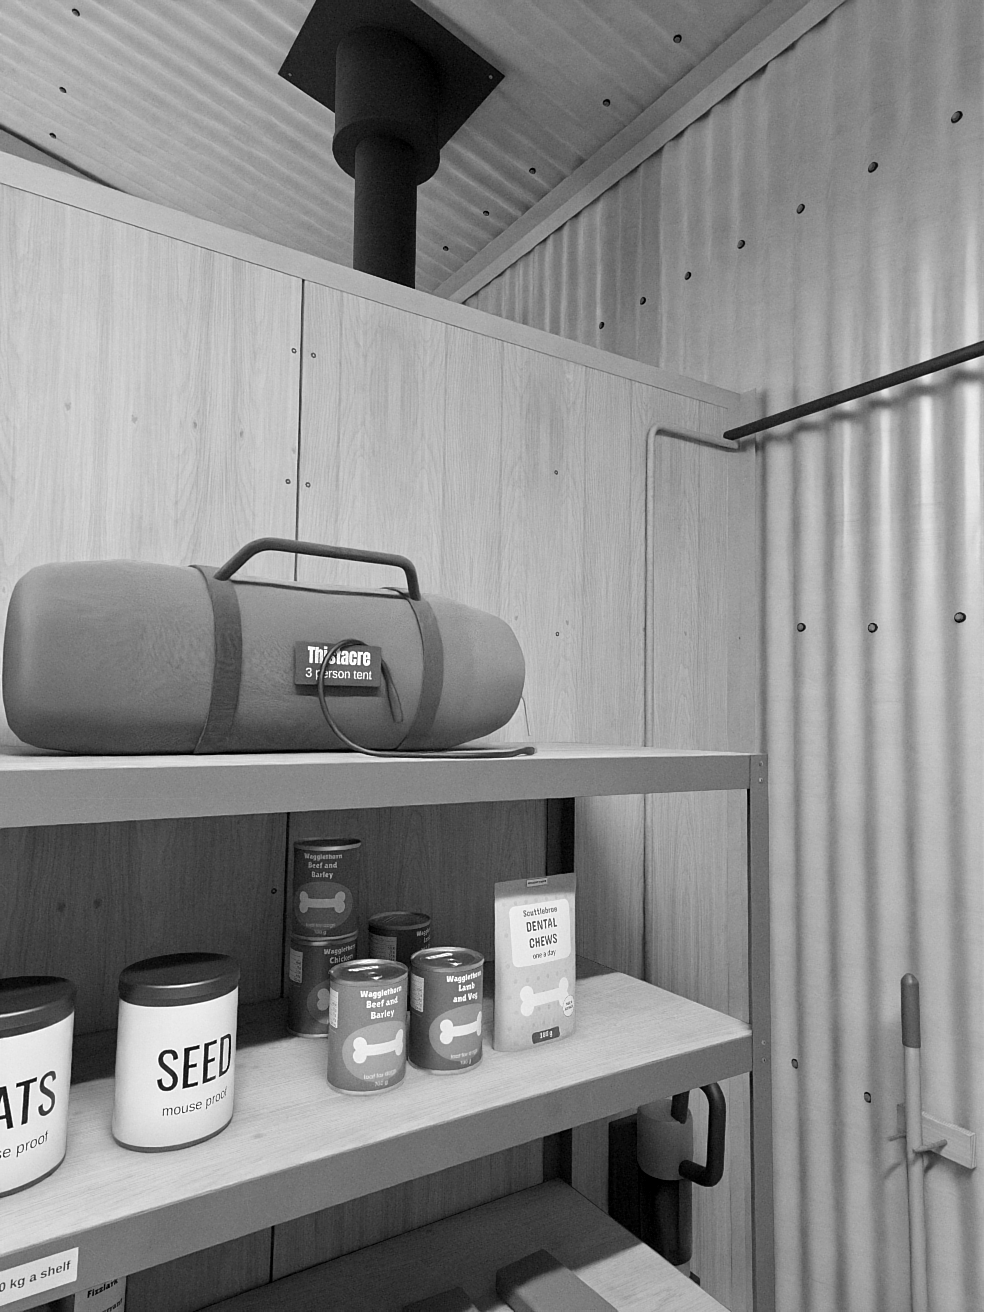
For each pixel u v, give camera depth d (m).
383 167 2.002
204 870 1.172
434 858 1.369
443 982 0.969
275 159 2.463
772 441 1.747
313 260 1.297
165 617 0.828
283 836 1.235
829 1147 1.585
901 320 1.538
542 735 1.497
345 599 0.975
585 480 1.576
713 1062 1.063
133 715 0.817
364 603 0.985
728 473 1.788
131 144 2.538
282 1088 0.925
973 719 1.389
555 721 1.514
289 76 2.158
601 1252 1.265
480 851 1.417
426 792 0.859
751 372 1.813
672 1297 1.174
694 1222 1.643
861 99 1.634
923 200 1.508
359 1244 1.273
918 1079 1.362
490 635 1.069
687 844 1.679
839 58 1.663
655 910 1.625
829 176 1.674
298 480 1.276
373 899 1.308
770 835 1.703
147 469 1.154
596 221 2.290
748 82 1.856
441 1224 1.326
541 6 1.848
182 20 2.092
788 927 1.676
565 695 1.529
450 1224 1.326
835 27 1.674
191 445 1.187
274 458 1.252
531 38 1.925
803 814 1.640
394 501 1.357
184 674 0.832
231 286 1.228
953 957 1.409
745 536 1.787
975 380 1.420
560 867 1.499
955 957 1.404
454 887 1.387
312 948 1.071
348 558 0.941
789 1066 1.661
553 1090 0.931
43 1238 0.667
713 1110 1.382
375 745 1.007
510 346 1.495
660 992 1.262
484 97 2.093
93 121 2.482
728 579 1.774
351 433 1.321
